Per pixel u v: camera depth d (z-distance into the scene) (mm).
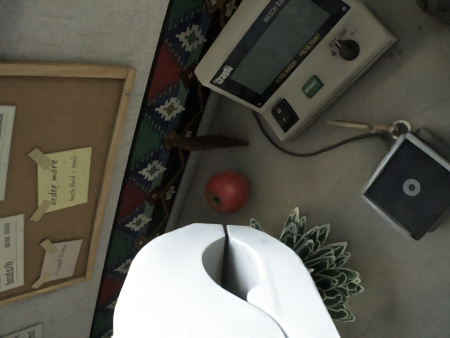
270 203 598
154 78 540
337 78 453
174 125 619
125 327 97
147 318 102
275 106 519
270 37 447
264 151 595
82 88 462
